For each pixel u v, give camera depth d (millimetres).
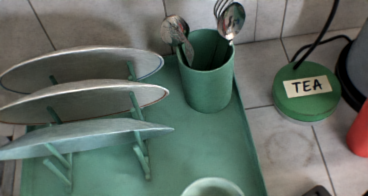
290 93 566
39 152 533
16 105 457
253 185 524
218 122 587
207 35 554
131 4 576
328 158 543
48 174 563
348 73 584
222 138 571
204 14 612
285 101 559
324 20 655
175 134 582
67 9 568
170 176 544
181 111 605
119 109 603
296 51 662
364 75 542
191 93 560
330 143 556
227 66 510
